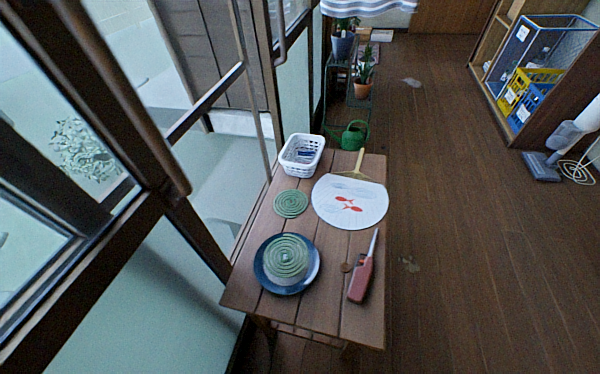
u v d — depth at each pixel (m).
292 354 0.970
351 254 0.639
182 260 0.529
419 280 1.135
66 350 0.318
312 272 0.606
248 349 0.991
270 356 0.970
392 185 1.550
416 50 3.091
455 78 2.499
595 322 0.978
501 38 2.308
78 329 0.329
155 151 0.331
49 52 0.238
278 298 0.574
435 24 3.378
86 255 0.318
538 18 1.845
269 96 0.889
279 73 0.953
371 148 1.816
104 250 0.327
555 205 1.369
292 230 0.701
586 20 1.683
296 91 1.241
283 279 0.601
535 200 1.401
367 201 0.752
